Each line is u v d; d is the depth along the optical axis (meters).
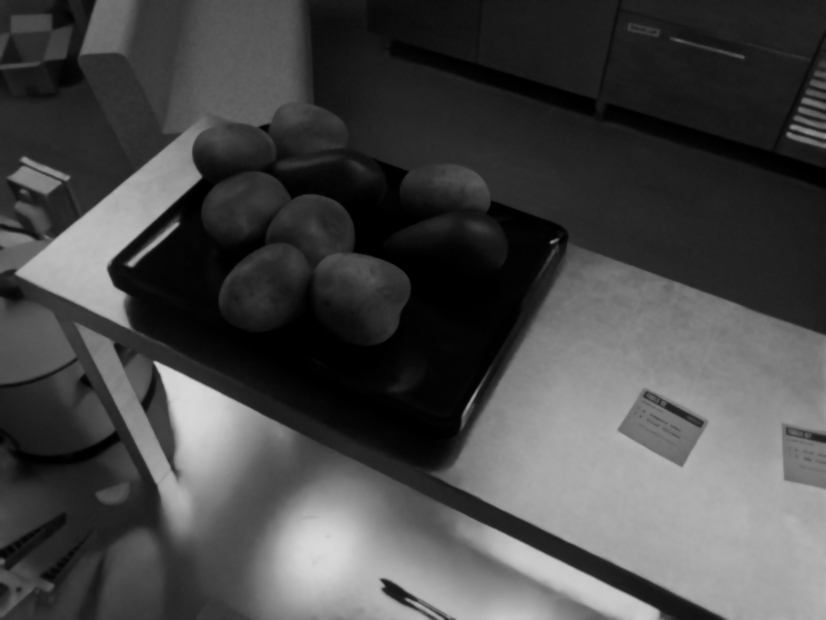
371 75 3.215
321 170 0.725
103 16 2.073
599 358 0.684
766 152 2.905
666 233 2.616
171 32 2.407
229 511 1.037
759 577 0.557
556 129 2.986
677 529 0.580
